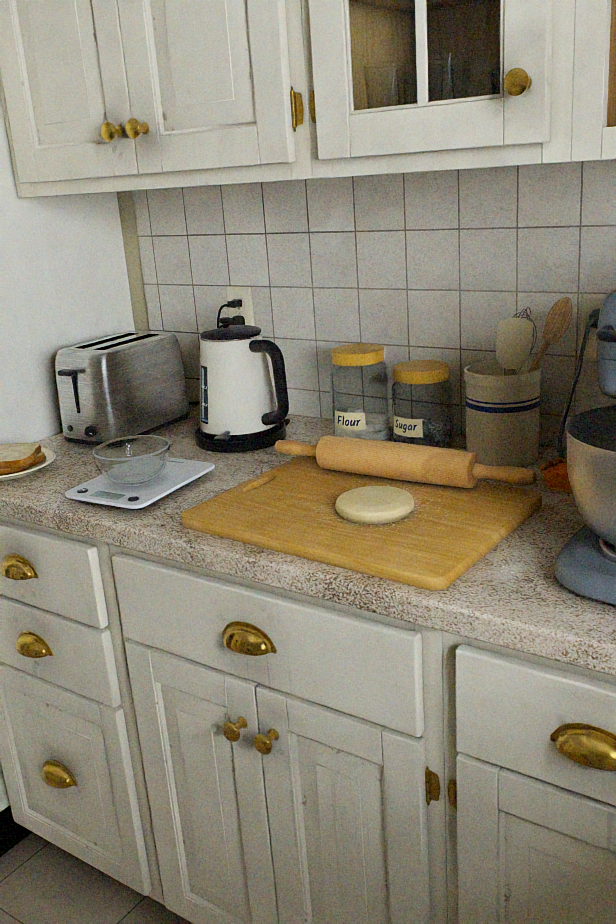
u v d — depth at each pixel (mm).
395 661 1105
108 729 1536
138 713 1468
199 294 1917
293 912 1389
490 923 1149
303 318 1776
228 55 1315
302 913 1376
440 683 1100
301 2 1240
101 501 1386
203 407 1655
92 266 1897
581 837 1023
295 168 1329
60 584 1484
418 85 1160
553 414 1531
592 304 1429
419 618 1047
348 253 1670
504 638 986
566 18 1049
